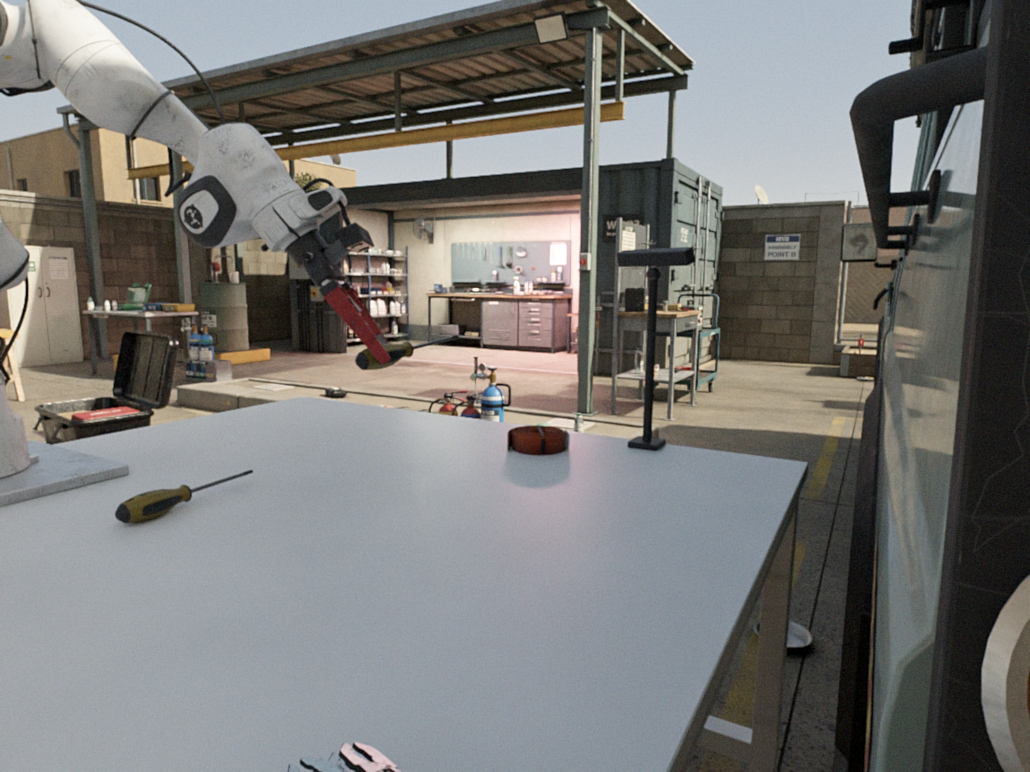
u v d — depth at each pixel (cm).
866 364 757.7
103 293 892.3
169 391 387.7
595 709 49.4
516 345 1025.6
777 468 114.3
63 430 367.8
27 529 83.8
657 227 726.8
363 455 120.8
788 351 909.9
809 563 258.2
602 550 78.9
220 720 47.8
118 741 45.4
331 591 67.9
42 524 85.5
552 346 994.6
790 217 886.2
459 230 1128.6
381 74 701.5
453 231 1135.0
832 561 260.2
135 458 117.5
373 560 75.5
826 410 571.0
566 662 55.5
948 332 28.3
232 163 87.3
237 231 93.6
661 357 739.5
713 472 111.6
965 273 25.3
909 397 49.6
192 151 100.1
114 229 930.9
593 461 118.0
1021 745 13.6
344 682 52.5
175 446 126.2
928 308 42.4
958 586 14.2
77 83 87.6
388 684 52.3
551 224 1041.6
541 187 785.0
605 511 92.3
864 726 84.9
